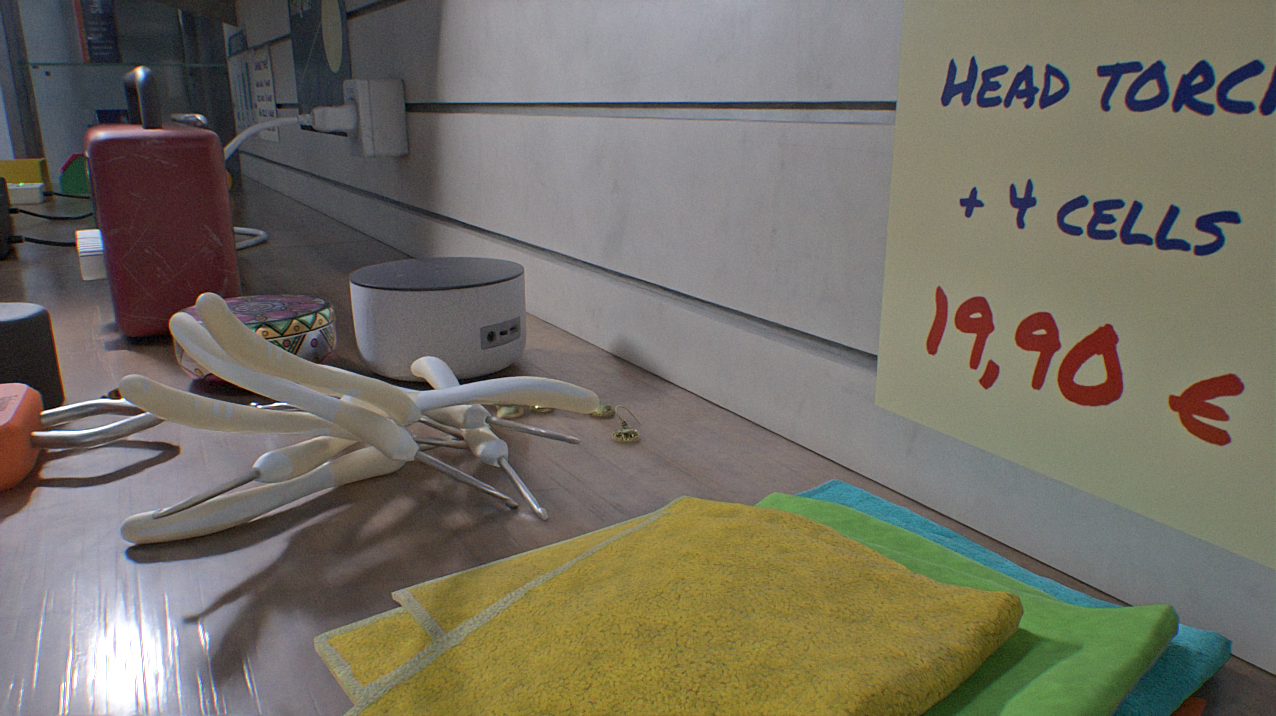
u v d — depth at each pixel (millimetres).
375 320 520
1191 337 265
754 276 447
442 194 851
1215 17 247
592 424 466
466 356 523
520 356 590
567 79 594
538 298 686
